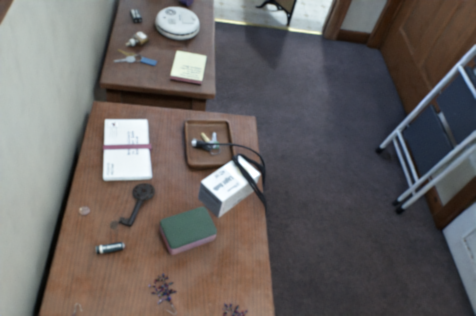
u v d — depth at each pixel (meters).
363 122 2.364
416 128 1.963
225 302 0.747
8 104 0.559
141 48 1.180
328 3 3.138
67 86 0.858
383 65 2.755
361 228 1.905
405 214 2.001
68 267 0.736
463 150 1.861
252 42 2.657
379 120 2.400
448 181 1.944
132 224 0.804
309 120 2.296
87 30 1.004
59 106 0.810
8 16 0.537
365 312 1.655
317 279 1.708
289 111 2.313
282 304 1.616
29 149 0.657
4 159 0.560
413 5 2.480
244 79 2.416
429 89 2.257
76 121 0.963
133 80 1.093
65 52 0.823
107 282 0.732
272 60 2.576
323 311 1.627
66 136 0.882
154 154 0.926
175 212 0.843
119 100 1.144
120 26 1.226
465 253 1.796
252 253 0.816
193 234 0.784
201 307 0.733
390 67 2.683
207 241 0.807
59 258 0.743
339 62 2.688
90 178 0.858
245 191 0.869
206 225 0.801
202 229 0.794
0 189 0.555
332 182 2.046
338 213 1.935
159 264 0.769
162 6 1.328
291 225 1.849
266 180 1.982
